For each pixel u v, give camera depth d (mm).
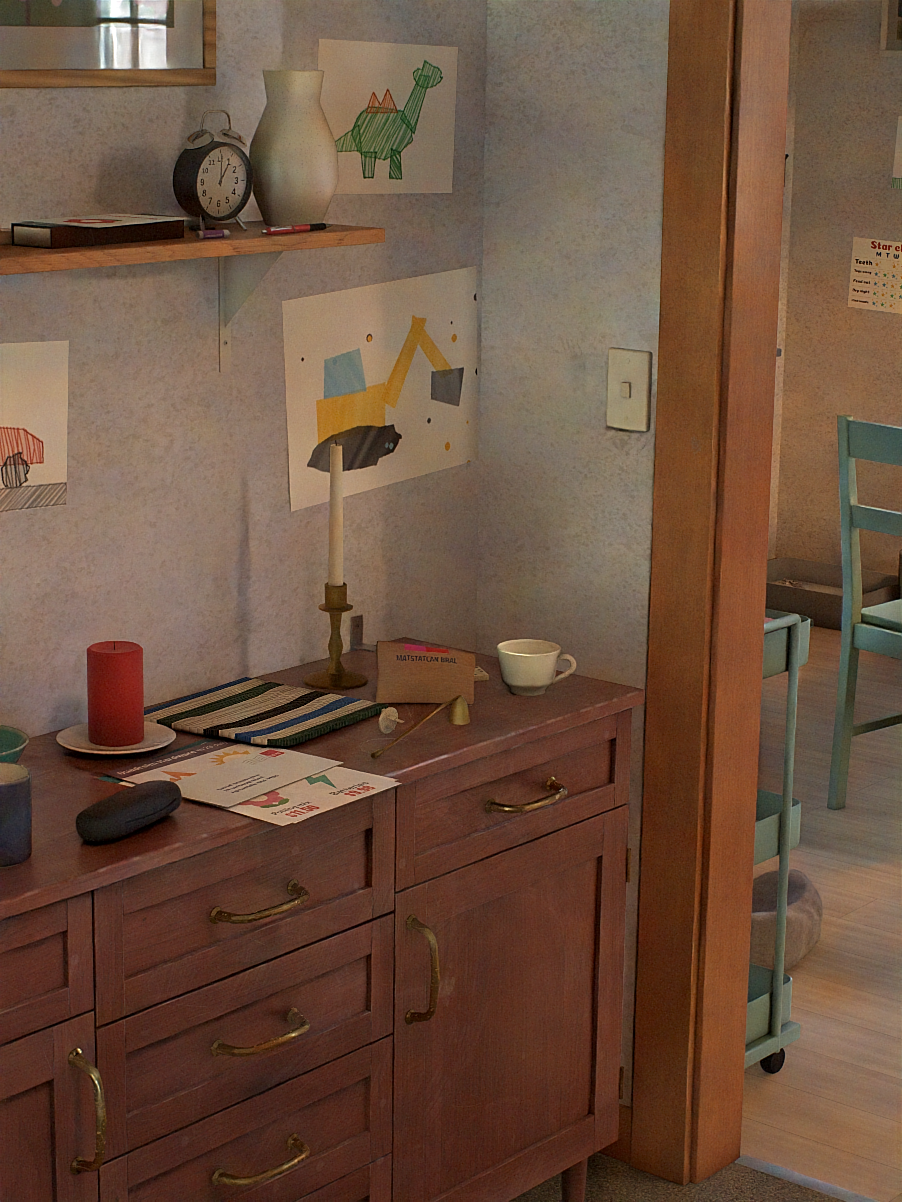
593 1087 3495
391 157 3511
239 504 3385
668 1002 3693
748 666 3618
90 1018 2692
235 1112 2902
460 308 3681
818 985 4530
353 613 3606
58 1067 2666
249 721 3200
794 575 7684
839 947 4720
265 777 2967
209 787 2925
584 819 3372
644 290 3525
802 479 7665
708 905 3638
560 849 3332
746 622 3594
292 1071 2971
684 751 3595
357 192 3467
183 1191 2865
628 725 3410
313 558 3520
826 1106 4020
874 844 5323
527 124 3610
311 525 3505
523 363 3689
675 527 3538
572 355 3628
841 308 7473
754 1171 3787
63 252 2824
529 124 3607
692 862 3620
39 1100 2663
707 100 3382
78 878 2628
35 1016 2628
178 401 3264
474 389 3738
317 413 3476
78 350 3115
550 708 3302
